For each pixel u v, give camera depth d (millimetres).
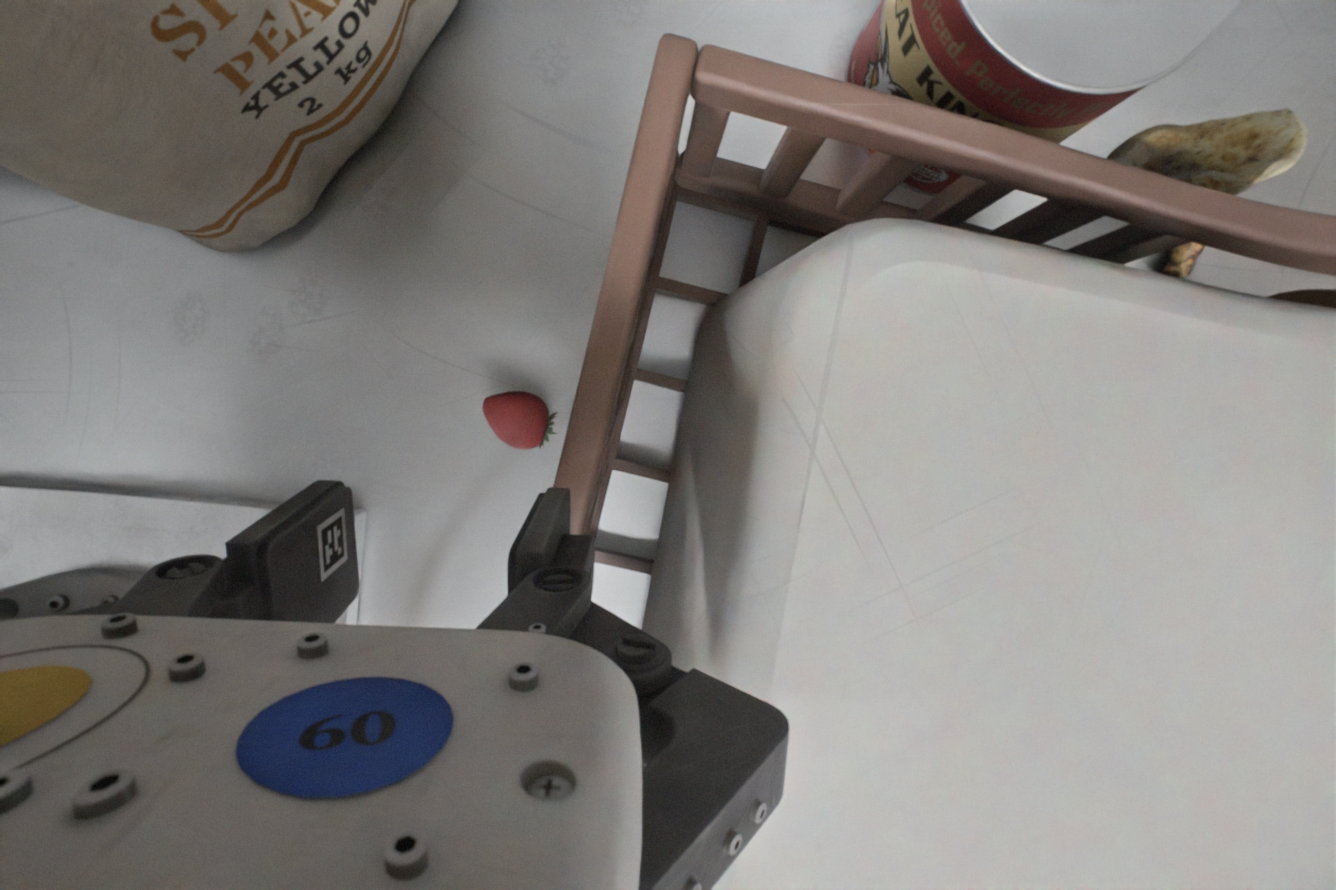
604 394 200
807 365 152
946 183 293
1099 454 155
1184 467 156
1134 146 307
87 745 67
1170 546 156
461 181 295
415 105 293
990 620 154
